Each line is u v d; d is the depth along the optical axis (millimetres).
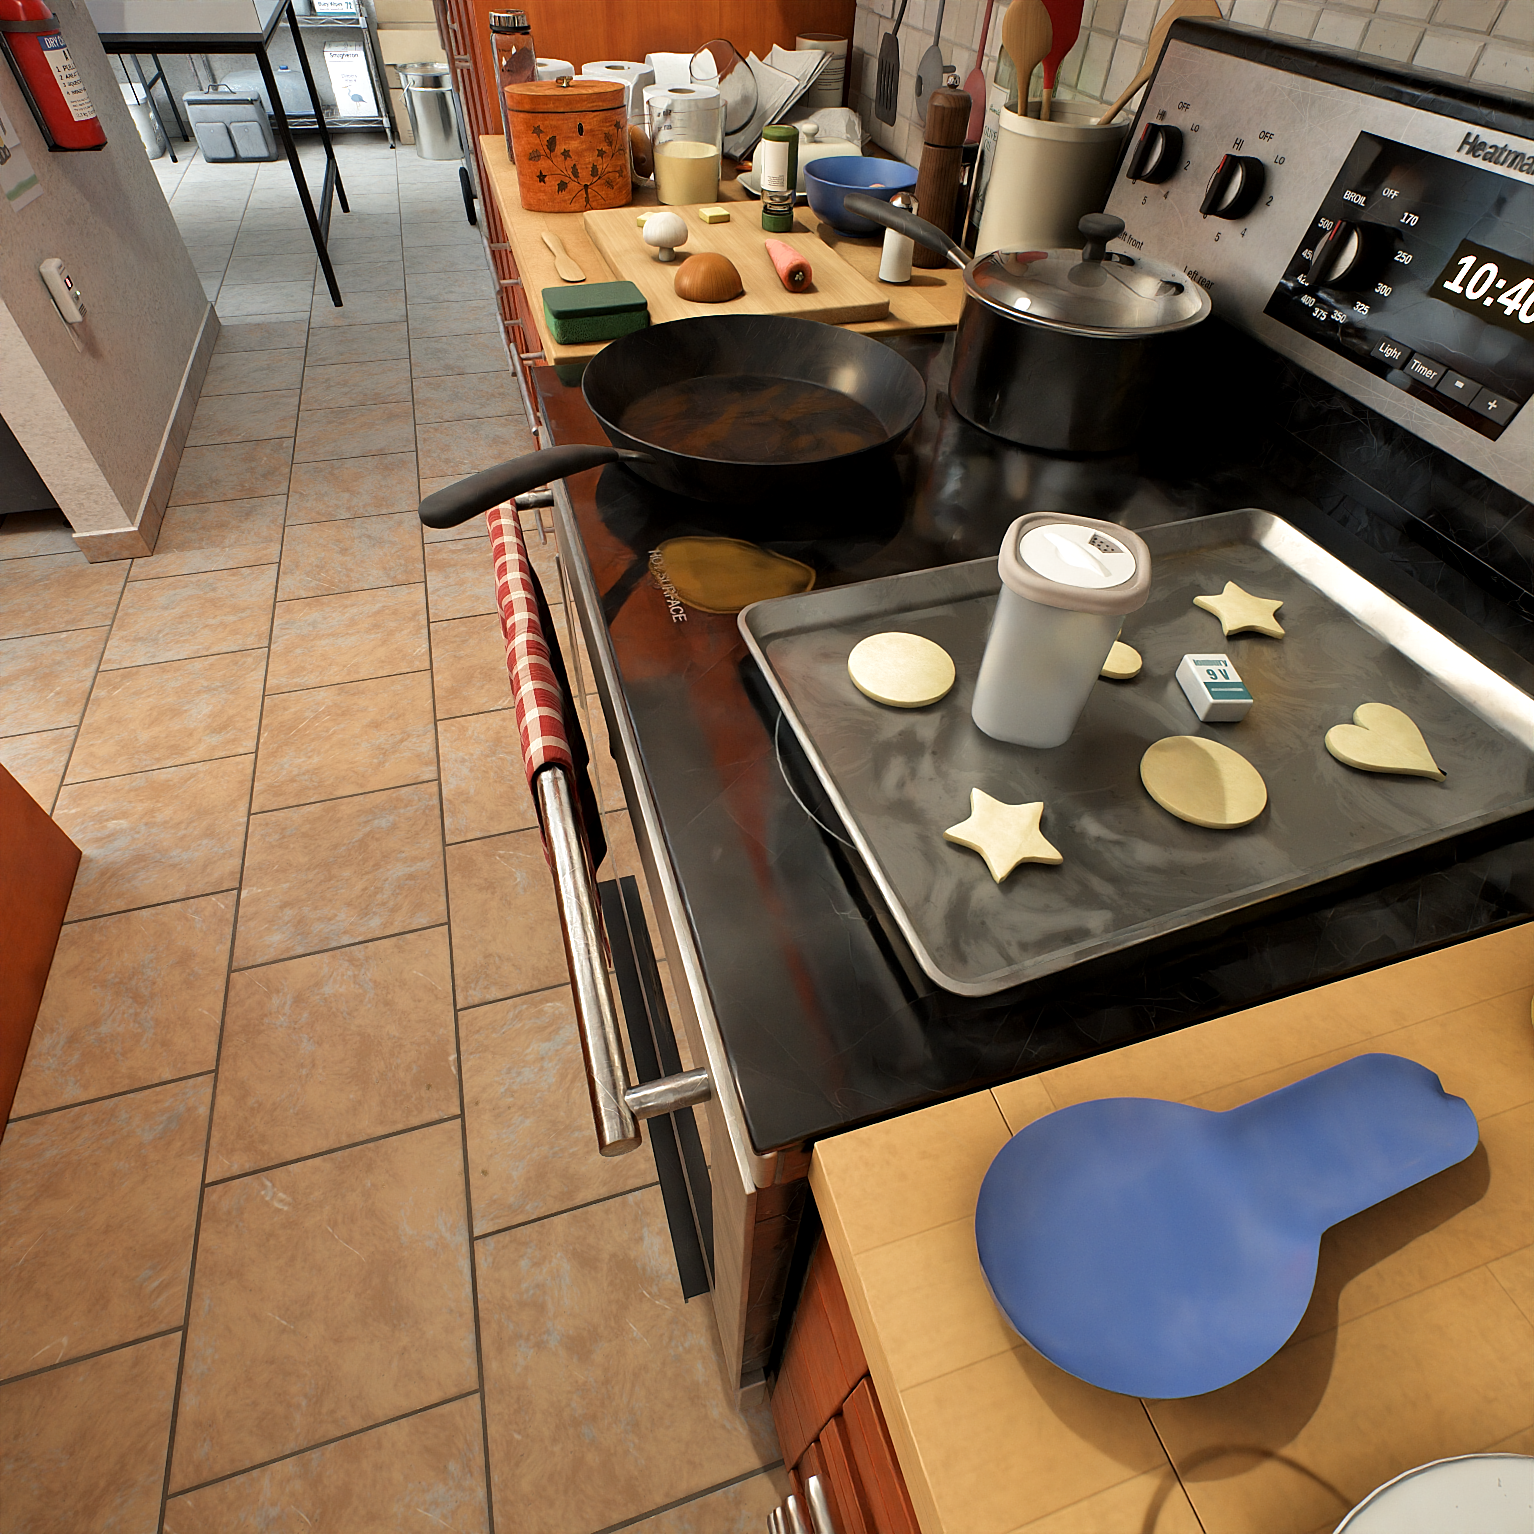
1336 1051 370
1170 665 549
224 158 4478
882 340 892
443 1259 1115
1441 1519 253
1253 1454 275
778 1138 342
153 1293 1078
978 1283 305
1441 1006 386
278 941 1420
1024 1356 291
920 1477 275
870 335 901
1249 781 470
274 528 2234
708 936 403
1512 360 549
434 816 1609
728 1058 365
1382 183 612
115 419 2099
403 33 4549
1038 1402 282
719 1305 788
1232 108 718
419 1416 1005
